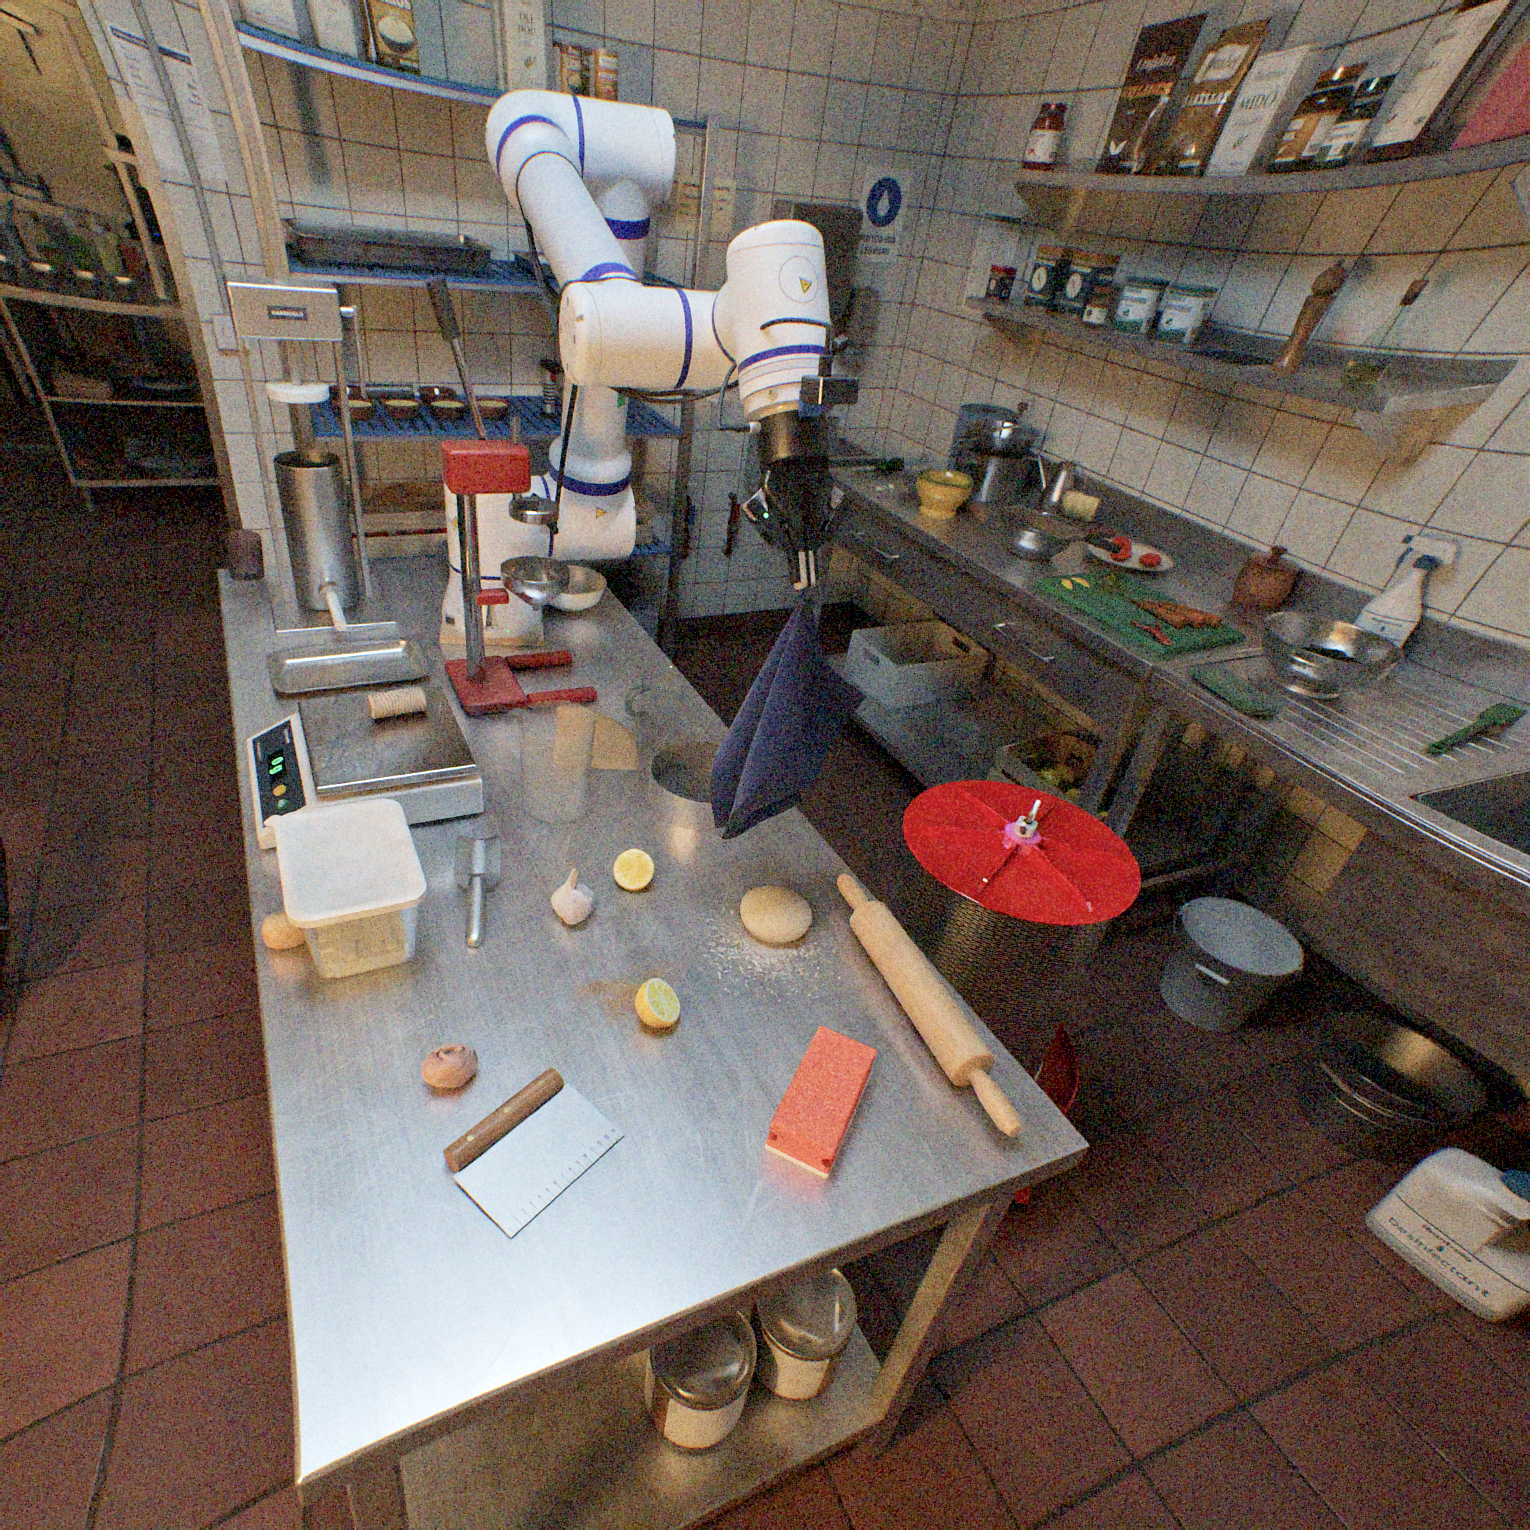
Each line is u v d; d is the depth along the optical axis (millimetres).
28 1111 1908
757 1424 1385
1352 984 2489
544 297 1145
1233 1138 2142
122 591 3845
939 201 3376
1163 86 2357
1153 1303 1805
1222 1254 1905
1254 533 2519
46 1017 2095
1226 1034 2408
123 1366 1564
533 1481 1303
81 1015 2107
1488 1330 1879
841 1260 901
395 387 1716
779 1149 952
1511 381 2047
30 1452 1487
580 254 1063
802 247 909
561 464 1659
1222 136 2228
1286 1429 1670
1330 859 2482
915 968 1123
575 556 1827
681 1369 1298
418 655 1724
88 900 2399
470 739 1543
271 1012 1045
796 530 980
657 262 3126
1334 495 2326
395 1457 743
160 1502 1437
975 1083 1021
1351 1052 2242
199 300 2686
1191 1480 1585
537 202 1172
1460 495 2118
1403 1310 1873
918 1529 1476
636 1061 1036
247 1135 1904
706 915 1244
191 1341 1591
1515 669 2065
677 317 994
